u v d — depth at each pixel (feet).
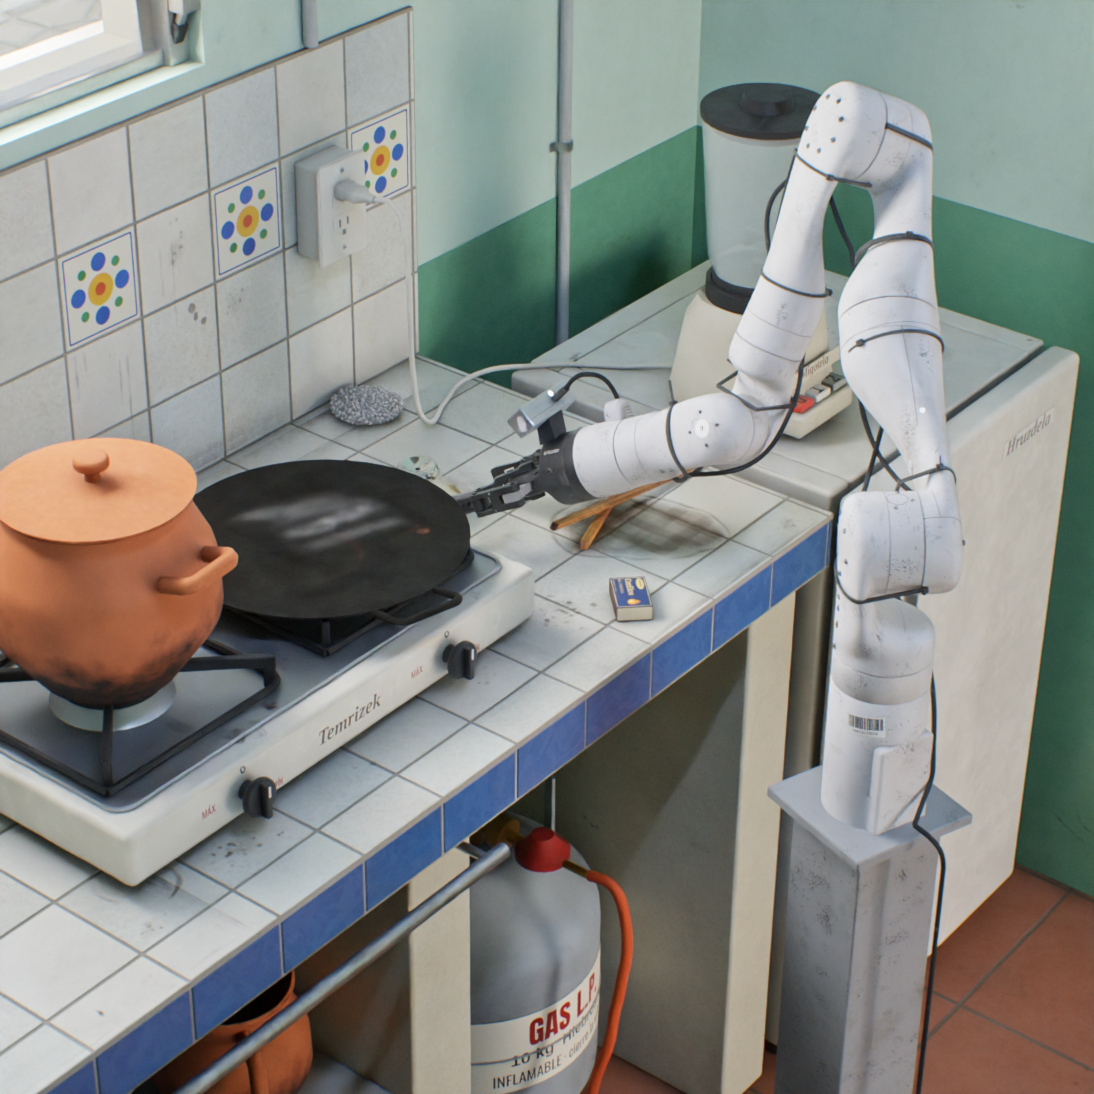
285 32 9.025
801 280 8.133
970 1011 11.030
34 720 7.664
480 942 9.604
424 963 8.232
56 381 8.648
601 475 8.594
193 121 8.761
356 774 7.841
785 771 9.954
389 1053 8.453
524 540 9.017
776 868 10.205
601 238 11.027
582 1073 10.158
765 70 10.989
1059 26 10.020
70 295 8.566
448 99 9.882
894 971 8.222
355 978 8.402
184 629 7.395
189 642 7.431
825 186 8.002
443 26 9.712
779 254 8.152
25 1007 6.936
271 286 9.370
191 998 7.062
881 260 7.815
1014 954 11.350
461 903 8.292
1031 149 10.322
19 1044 6.810
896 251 7.830
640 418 8.550
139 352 8.928
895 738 7.729
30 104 8.321
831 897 8.062
